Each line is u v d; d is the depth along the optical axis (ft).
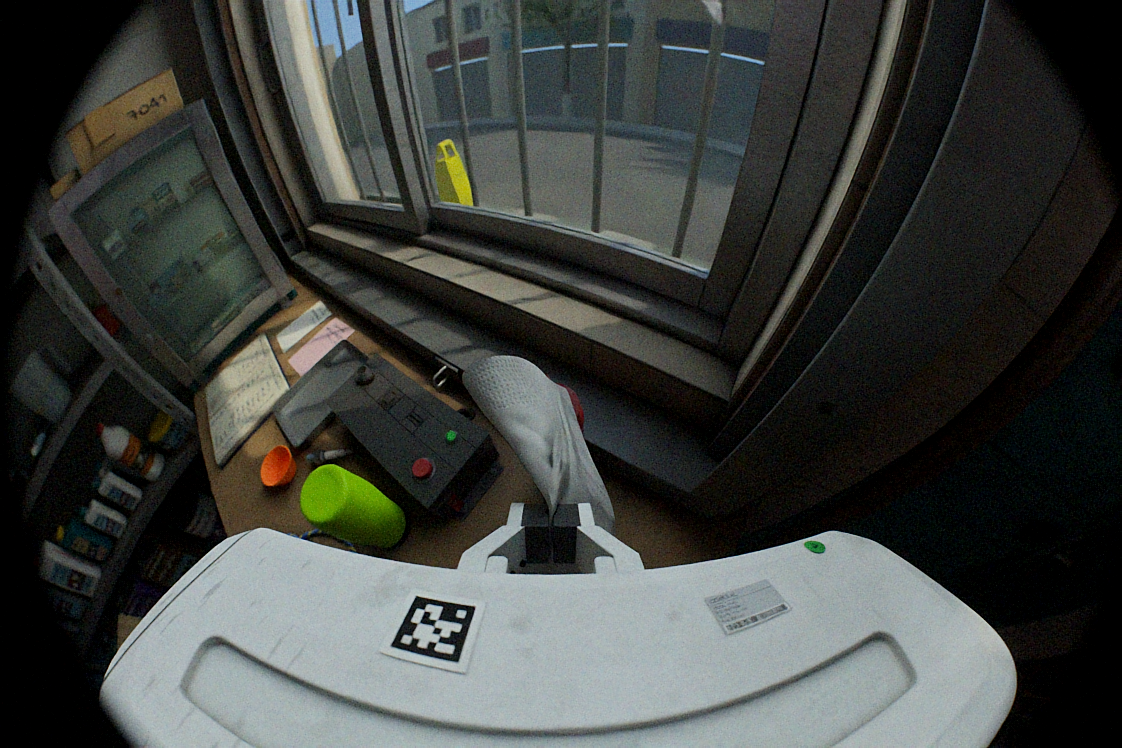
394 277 1.762
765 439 0.607
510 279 1.416
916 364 0.301
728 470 0.764
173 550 1.187
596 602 0.183
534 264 1.403
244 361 1.541
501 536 0.290
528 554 0.322
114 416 0.964
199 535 1.506
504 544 0.280
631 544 1.050
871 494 0.553
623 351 1.130
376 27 0.690
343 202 1.935
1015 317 0.251
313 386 1.472
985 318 0.315
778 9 0.339
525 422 0.378
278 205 1.929
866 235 0.373
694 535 1.061
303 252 2.326
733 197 0.817
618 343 1.155
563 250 1.364
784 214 0.654
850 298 0.465
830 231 0.479
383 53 0.813
